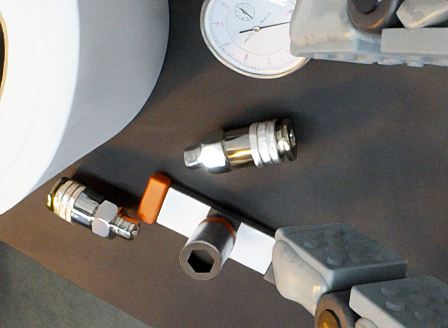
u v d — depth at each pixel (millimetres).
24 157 187
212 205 303
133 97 244
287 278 100
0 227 321
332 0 75
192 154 273
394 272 97
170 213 305
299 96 272
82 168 298
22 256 1460
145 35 221
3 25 152
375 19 66
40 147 184
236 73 266
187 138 287
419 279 90
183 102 275
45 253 332
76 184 290
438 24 59
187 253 276
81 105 186
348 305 86
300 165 294
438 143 282
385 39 66
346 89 269
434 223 308
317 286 92
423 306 81
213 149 267
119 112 238
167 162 295
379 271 95
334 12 74
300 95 272
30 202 311
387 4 63
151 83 259
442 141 281
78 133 200
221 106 276
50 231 322
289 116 278
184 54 260
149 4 217
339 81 266
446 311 78
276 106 275
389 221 310
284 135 261
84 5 158
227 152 267
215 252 275
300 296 100
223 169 277
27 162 188
